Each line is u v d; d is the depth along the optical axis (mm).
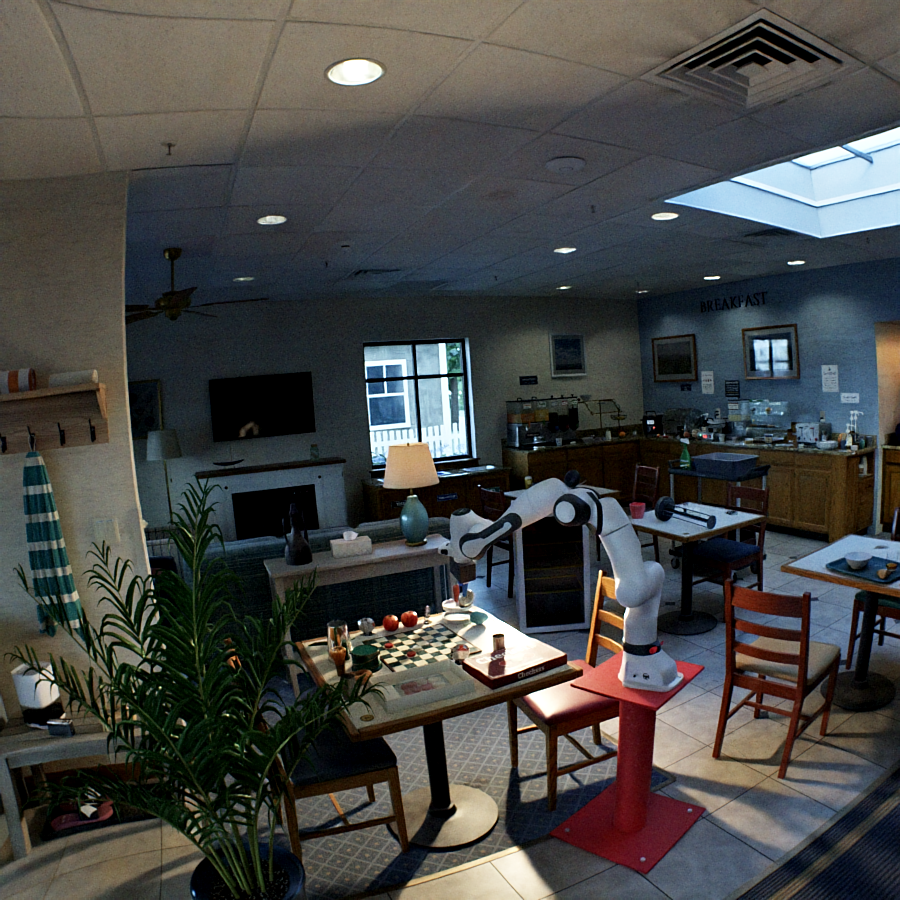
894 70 1636
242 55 1542
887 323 5328
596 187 3302
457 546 2296
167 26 1298
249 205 3101
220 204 2984
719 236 4503
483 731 2949
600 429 8373
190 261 4138
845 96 1845
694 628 3913
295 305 6594
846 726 2406
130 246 3428
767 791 2090
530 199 3505
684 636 3866
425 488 6790
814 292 5864
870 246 4483
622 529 1948
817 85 1795
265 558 3543
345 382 6894
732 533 5043
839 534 5231
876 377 5288
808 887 1539
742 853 1756
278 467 6238
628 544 1937
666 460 7508
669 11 1432
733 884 1615
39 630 2132
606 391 8419
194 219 3162
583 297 8138
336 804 2054
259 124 2087
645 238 4626
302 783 1820
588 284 6996
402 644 2295
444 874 1870
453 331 7412
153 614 1539
